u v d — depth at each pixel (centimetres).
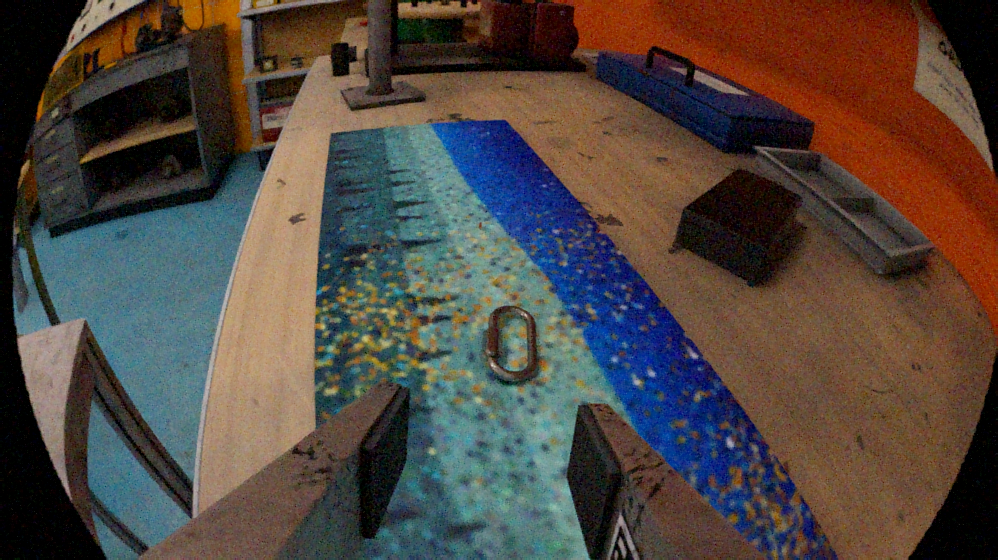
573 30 64.6
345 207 28.2
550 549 12.4
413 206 28.6
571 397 17.4
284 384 16.9
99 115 177.6
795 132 43.4
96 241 171.8
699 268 25.3
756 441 15.6
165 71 157.6
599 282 23.4
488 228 27.0
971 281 26.7
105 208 180.5
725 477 14.4
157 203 196.4
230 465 13.5
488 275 23.4
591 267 24.4
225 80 221.4
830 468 14.3
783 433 16.0
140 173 211.6
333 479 5.2
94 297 138.9
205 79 186.5
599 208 30.1
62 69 127.5
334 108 45.6
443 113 44.5
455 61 60.6
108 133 171.8
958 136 25.7
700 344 20.3
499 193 30.6
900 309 23.0
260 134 239.5
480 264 24.1
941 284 25.9
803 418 16.6
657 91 49.6
